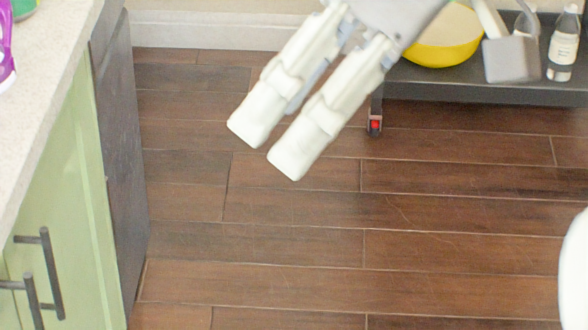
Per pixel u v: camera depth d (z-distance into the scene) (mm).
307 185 2339
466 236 2205
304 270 2120
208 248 2170
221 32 2767
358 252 2164
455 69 2474
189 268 2122
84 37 1142
